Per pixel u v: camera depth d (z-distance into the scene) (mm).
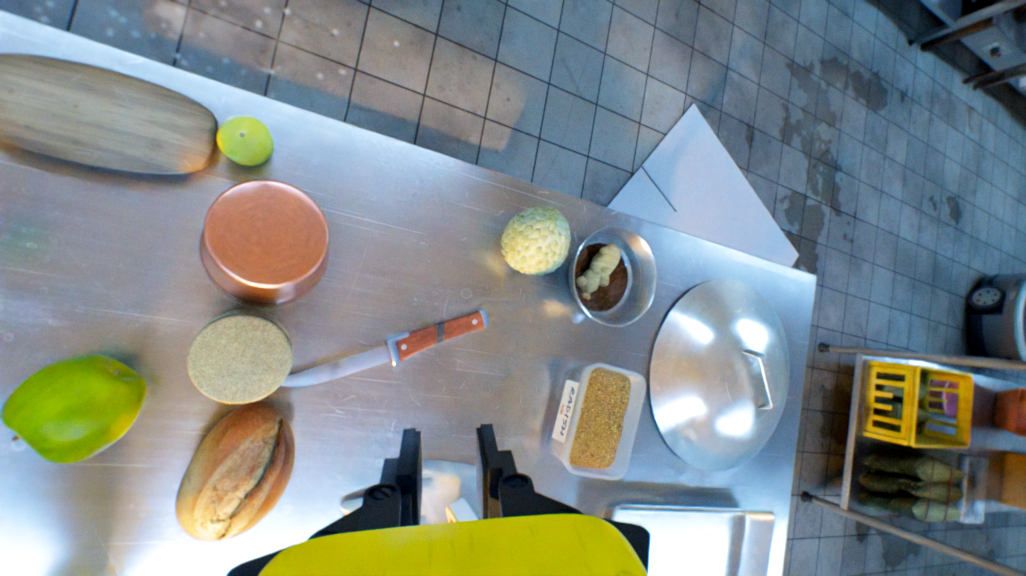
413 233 665
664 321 857
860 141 2558
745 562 940
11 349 484
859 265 2545
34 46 493
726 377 848
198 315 554
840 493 2457
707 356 842
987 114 3206
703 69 2051
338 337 621
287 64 1341
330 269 617
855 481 2175
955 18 2574
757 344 884
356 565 125
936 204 2903
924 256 2837
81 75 494
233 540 568
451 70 1553
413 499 181
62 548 500
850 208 2513
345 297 625
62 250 502
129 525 525
